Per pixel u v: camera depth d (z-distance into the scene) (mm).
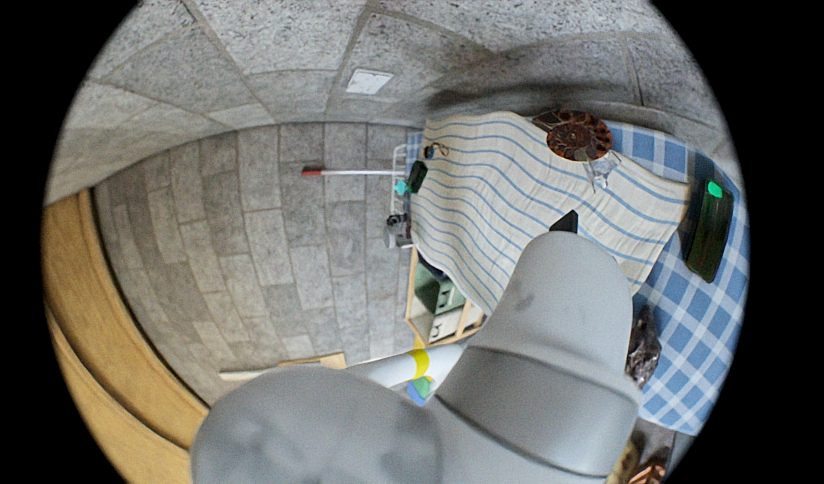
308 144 842
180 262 729
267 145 760
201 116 348
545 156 224
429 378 1408
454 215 458
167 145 442
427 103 555
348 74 343
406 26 170
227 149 673
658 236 87
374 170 913
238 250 885
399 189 645
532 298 51
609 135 115
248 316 1038
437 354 309
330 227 1058
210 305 897
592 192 169
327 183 960
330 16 136
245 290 976
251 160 753
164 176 532
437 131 458
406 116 756
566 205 210
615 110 179
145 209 512
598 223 168
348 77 360
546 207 242
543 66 184
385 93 481
